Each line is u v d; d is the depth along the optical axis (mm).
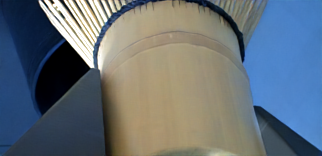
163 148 95
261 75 1071
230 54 120
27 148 84
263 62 1069
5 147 1587
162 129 98
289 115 1015
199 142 95
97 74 118
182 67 110
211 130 98
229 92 109
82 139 92
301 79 999
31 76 1126
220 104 104
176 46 115
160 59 112
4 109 1509
